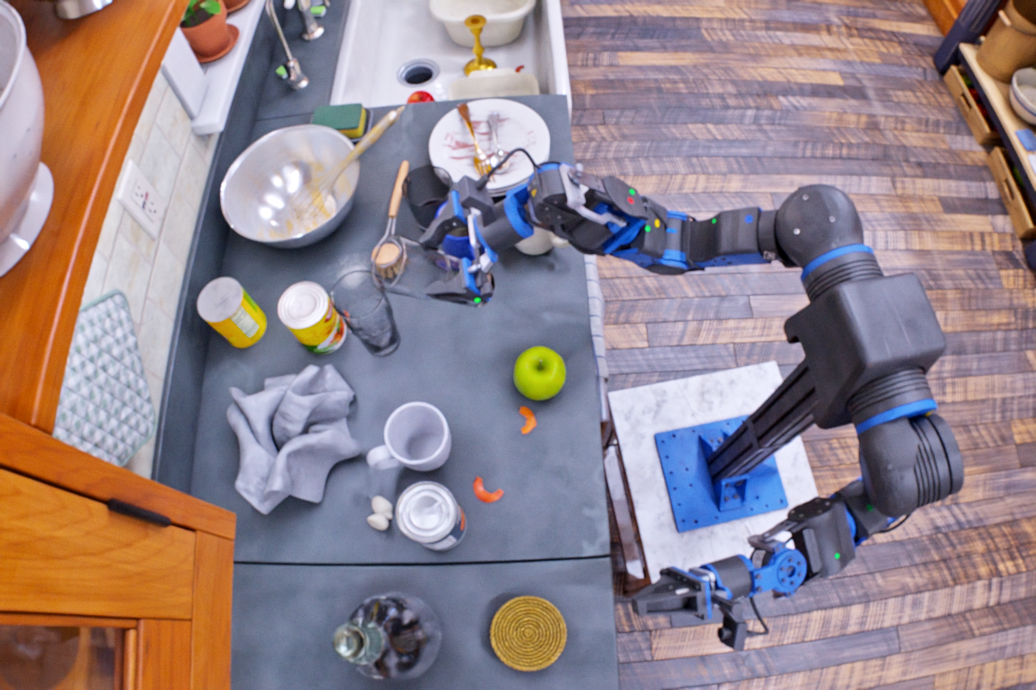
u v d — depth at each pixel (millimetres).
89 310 616
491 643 821
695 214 2169
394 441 867
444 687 797
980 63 2233
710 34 2548
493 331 1000
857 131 2329
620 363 1959
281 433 885
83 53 478
